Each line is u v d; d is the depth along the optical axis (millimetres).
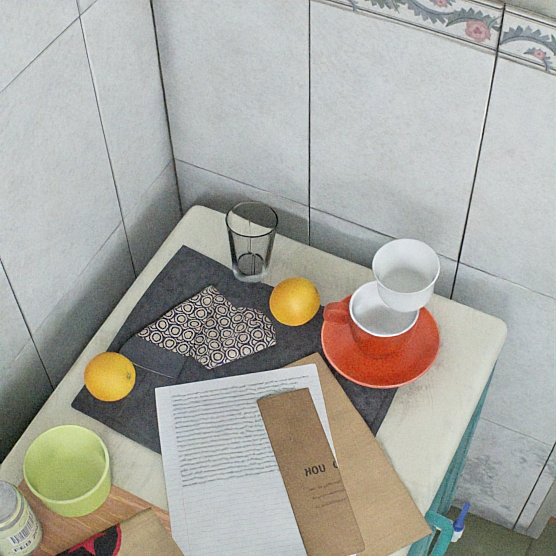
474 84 1135
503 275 1374
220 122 1424
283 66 1272
